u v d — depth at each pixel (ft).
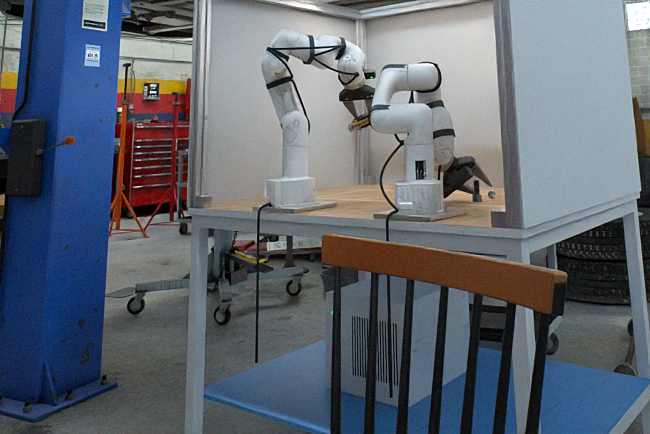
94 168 9.334
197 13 7.312
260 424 7.550
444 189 6.412
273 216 6.151
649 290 12.019
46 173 8.836
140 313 12.551
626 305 11.989
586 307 11.945
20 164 8.834
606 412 5.842
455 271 2.755
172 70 32.570
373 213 5.527
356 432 5.614
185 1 14.380
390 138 9.110
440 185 5.451
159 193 28.903
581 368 6.919
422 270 2.893
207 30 7.293
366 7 16.139
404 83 6.245
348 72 6.747
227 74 7.596
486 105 8.303
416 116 5.641
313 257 17.051
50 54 9.221
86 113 9.322
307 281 14.808
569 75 5.808
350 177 9.097
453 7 8.817
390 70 6.279
